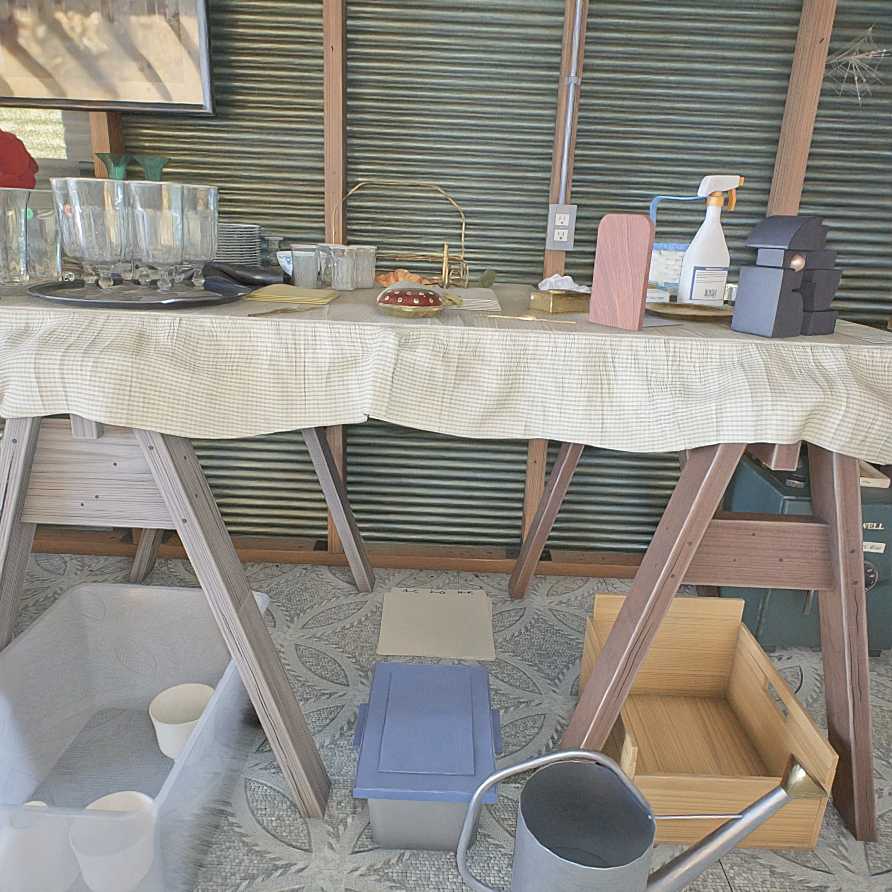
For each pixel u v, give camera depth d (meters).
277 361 1.110
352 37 1.852
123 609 1.936
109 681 1.645
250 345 1.120
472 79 1.880
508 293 1.639
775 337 1.138
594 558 2.258
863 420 1.044
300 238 2.010
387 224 1.999
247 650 1.189
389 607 1.998
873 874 1.240
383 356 1.079
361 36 1.850
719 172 1.945
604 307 1.199
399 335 1.088
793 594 1.790
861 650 1.179
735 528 1.143
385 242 2.011
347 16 1.840
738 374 1.065
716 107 1.895
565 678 1.732
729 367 1.089
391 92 1.891
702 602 1.590
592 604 2.073
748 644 1.560
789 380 1.051
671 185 1.960
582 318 1.269
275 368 1.110
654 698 1.655
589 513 2.269
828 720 1.319
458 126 1.920
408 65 1.869
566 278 1.690
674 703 1.641
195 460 1.167
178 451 1.116
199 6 1.729
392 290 1.194
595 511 2.262
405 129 1.919
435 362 1.094
